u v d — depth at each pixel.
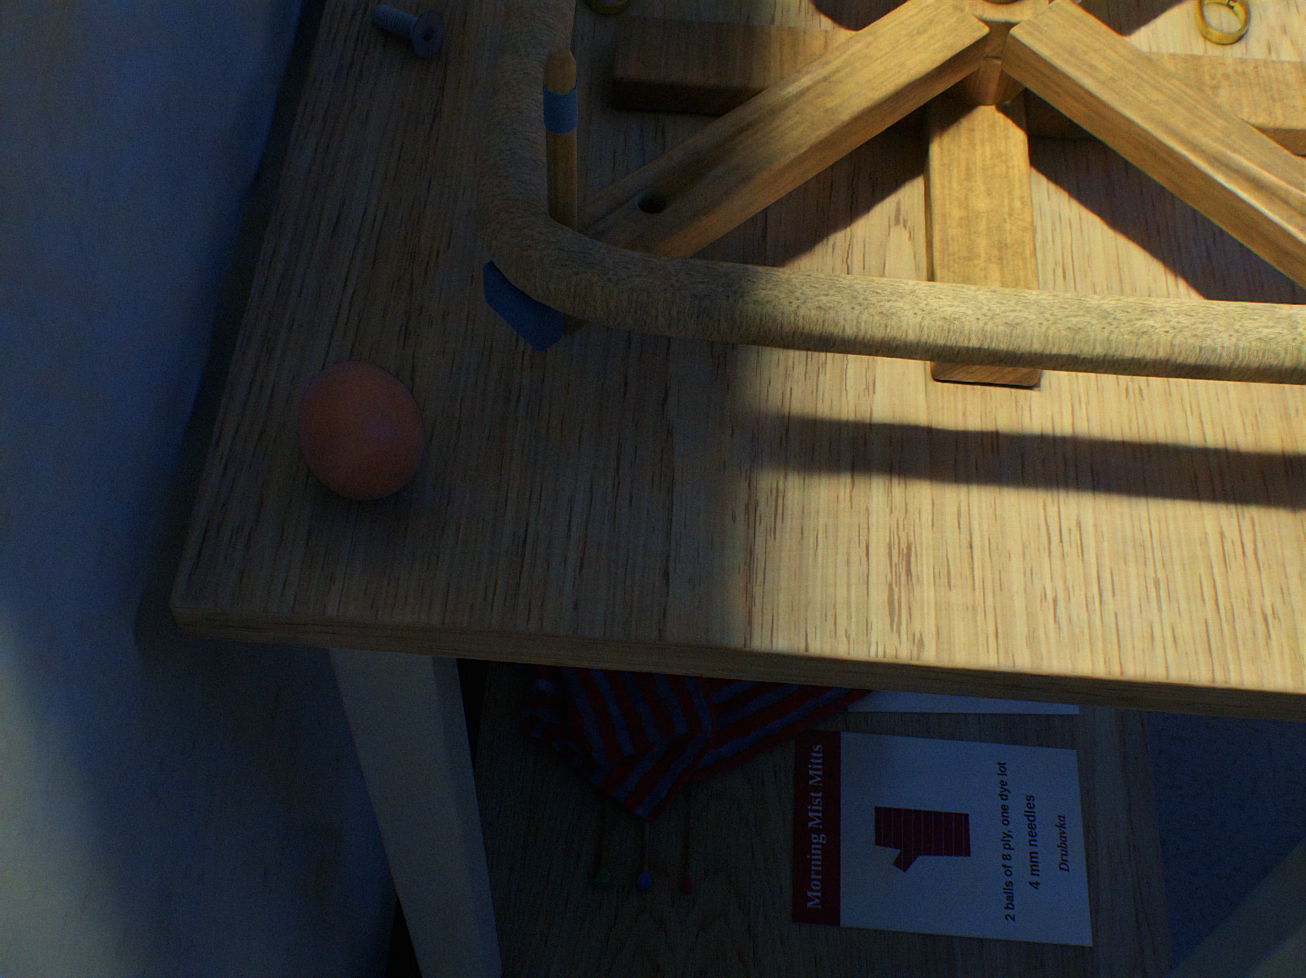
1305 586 0.561
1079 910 1.145
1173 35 0.713
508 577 0.555
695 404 0.597
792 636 0.545
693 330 0.523
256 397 0.593
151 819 0.614
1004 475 0.583
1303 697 0.542
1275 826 1.416
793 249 0.639
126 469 0.557
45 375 0.479
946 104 0.660
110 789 0.565
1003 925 1.138
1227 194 0.582
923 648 0.544
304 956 0.920
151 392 0.577
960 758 1.206
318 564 0.556
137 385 0.562
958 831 1.175
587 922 1.133
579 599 0.551
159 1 0.555
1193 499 0.579
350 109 0.675
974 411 0.598
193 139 0.604
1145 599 0.556
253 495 0.570
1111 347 0.518
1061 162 0.669
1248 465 0.588
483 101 0.680
